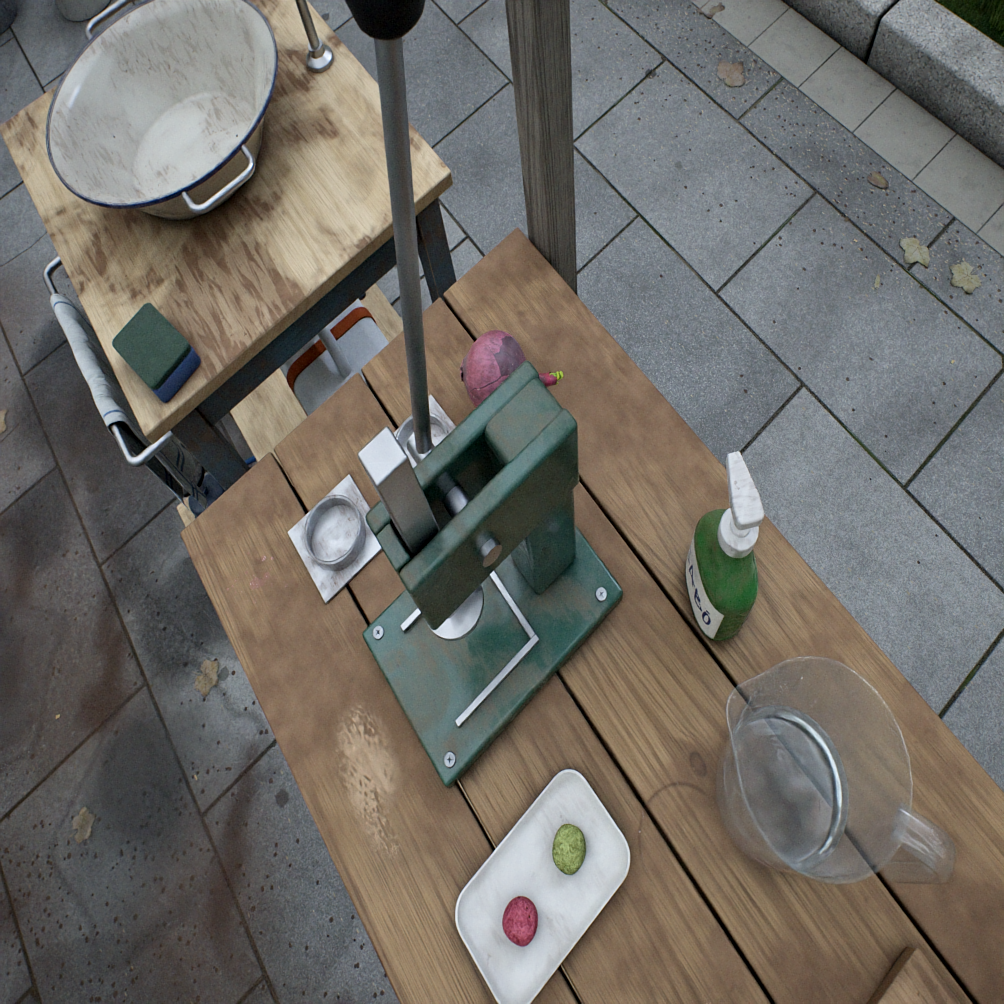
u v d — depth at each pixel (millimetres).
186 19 978
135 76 984
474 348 691
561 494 510
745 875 566
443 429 730
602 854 579
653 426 716
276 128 988
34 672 1566
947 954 533
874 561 1458
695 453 701
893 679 606
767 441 1578
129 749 1480
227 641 1544
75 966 1343
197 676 1520
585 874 575
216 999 1298
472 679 624
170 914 1358
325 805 619
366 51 2184
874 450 1545
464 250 1863
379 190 926
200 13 973
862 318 1665
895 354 1623
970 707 1341
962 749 582
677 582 656
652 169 1894
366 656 662
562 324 772
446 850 595
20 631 1605
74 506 1710
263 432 1552
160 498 1691
